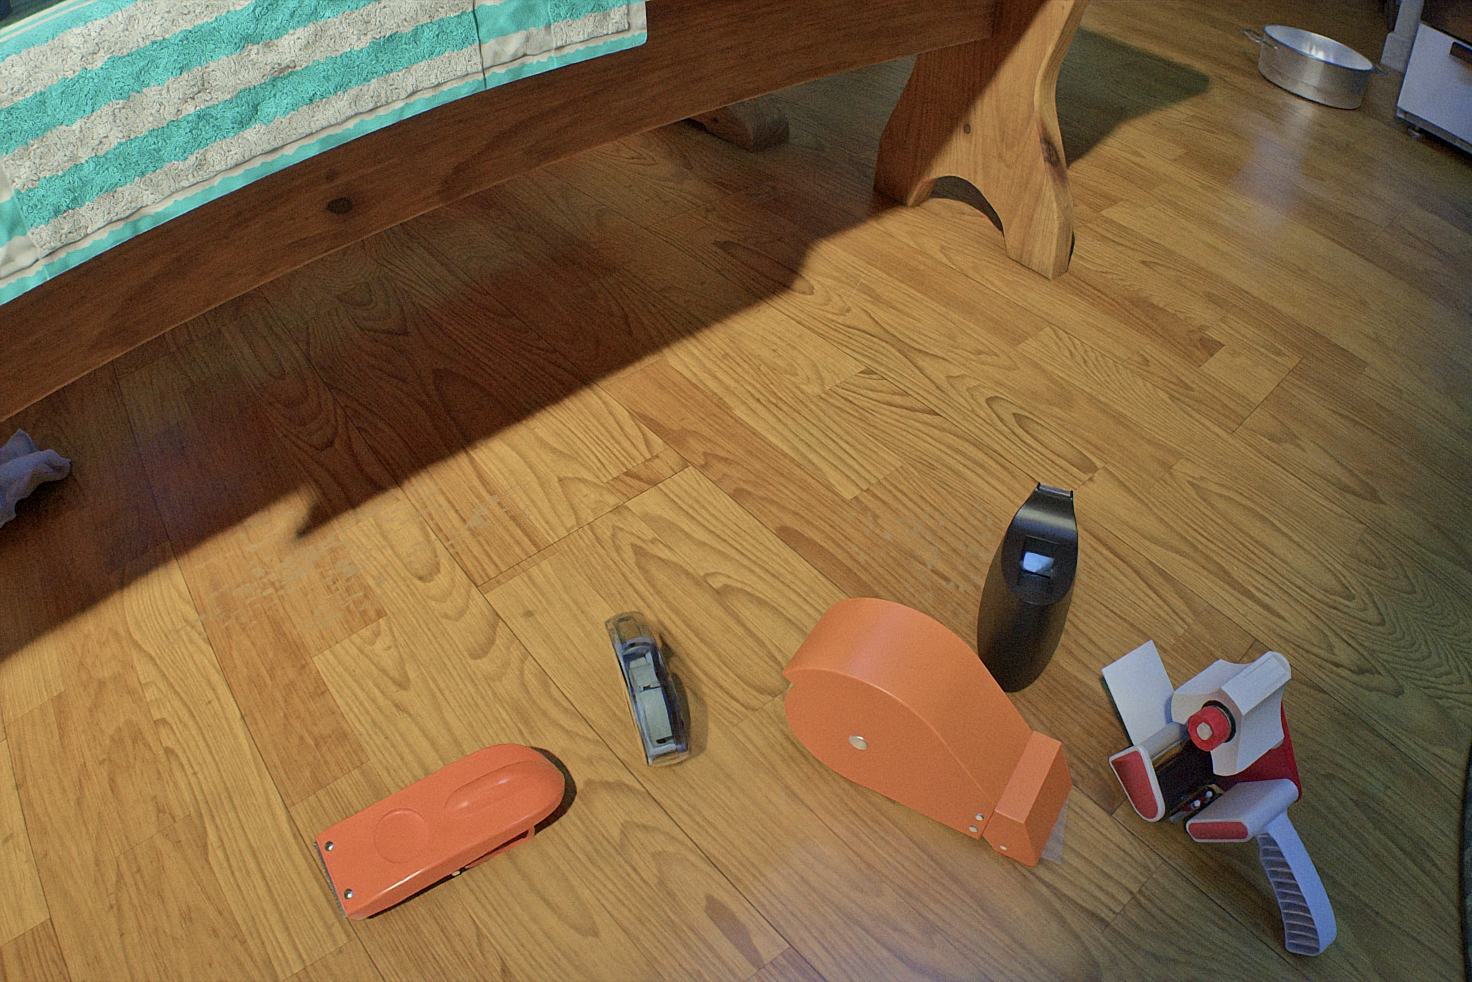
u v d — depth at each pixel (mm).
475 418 785
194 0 295
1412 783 500
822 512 699
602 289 925
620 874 498
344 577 658
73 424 802
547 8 401
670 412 785
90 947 434
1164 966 438
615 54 585
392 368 841
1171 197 1092
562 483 726
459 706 580
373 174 522
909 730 469
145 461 757
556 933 471
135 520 702
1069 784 516
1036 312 889
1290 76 1451
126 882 470
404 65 373
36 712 557
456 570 663
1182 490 709
